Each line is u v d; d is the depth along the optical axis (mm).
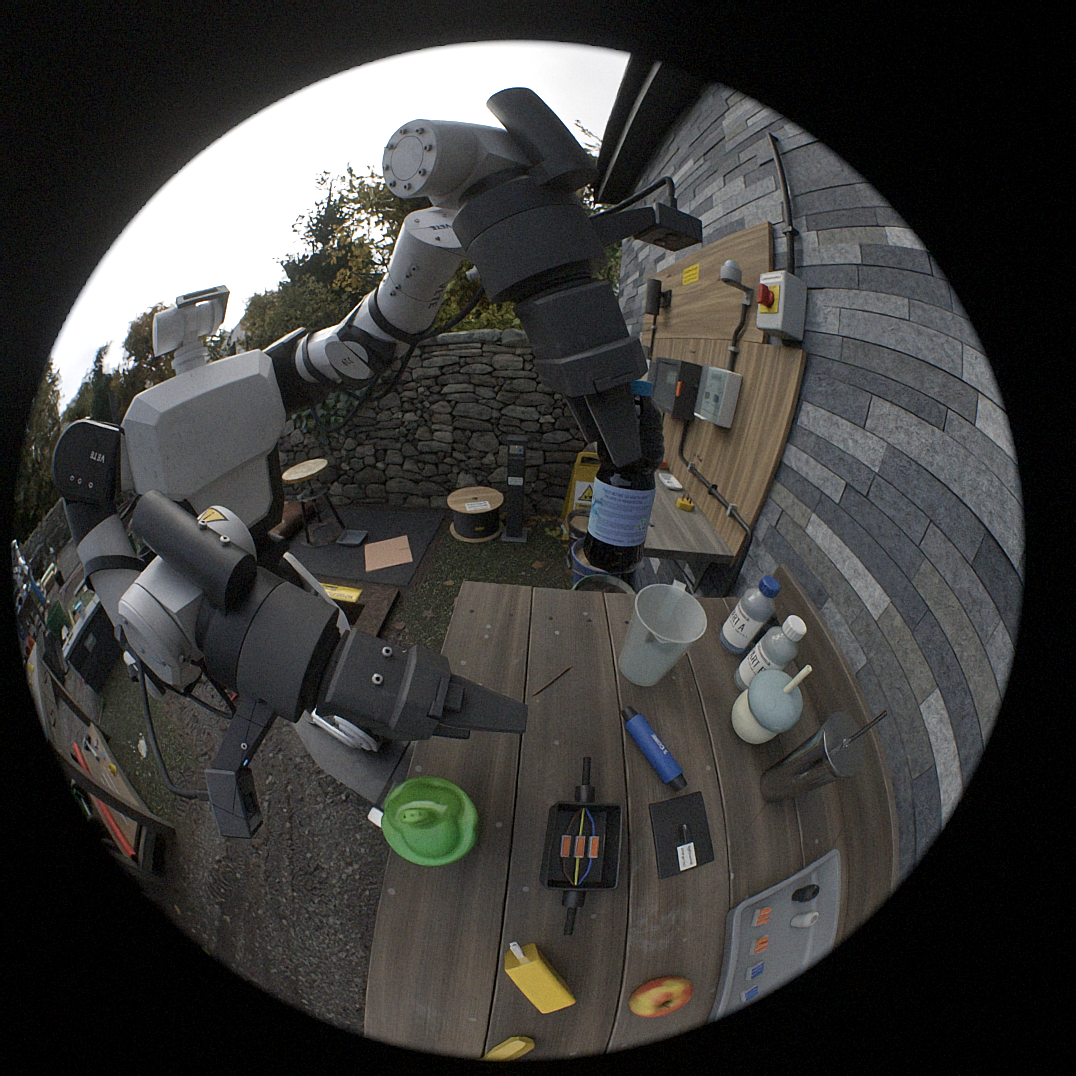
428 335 264
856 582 307
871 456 262
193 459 226
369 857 627
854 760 124
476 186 95
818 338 316
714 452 793
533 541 2156
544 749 307
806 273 260
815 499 419
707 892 140
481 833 225
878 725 183
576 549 1720
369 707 145
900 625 194
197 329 182
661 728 321
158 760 66
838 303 219
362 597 1592
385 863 623
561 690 371
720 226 465
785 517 517
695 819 216
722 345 664
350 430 2233
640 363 150
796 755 193
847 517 333
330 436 2227
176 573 110
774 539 551
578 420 247
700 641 429
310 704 152
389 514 2410
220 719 883
